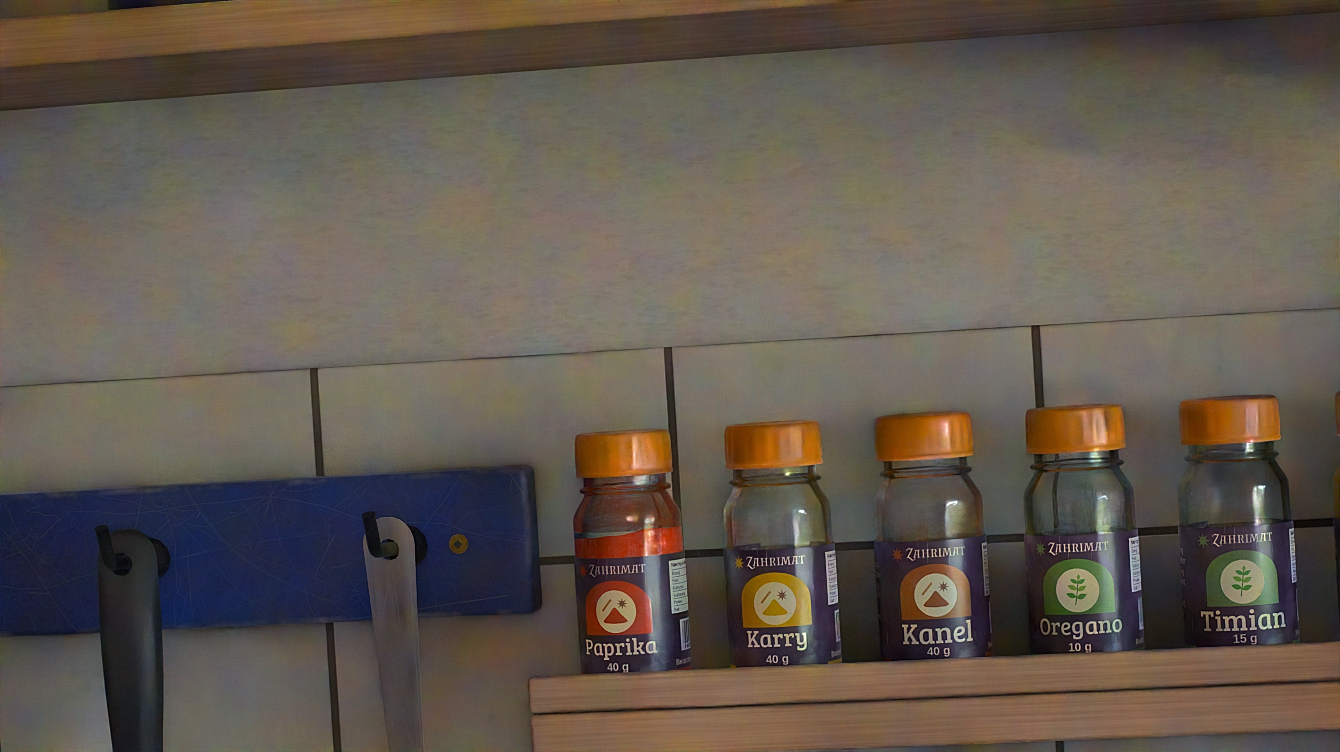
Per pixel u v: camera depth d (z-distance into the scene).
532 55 1.294
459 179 1.382
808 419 1.352
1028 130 1.342
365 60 1.270
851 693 1.241
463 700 1.380
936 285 1.350
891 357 1.346
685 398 1.361
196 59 1.218
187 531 1.378
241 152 1.398
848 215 1.355
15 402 1.409
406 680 1.339
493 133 1.379
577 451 1.305
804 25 1.233
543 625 1.373
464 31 1.176
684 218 1.367
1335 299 1.323
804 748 1.244
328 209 1.392
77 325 1.412
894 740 1.238
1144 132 1.334
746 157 1.362
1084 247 1.340
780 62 1.358
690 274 1.367
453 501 1.359
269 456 1.391
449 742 1.381
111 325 1.410
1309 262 1.325
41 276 1.414
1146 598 1.331
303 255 1.395
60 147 1.411
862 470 1.349
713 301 1.366
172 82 1.317
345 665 1.388
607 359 1.366
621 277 1.372
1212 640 1.259
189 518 1.378
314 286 1.394
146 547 1.347
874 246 1.354
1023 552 1.339
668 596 1.295
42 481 1.408
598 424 1.367
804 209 1.358
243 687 1.396
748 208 1.362
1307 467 1.319
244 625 1.377
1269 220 1.327
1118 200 1.337
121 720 1.346
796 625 1.284
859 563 1.350
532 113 1.376
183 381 1.397
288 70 1.294
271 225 1.397
